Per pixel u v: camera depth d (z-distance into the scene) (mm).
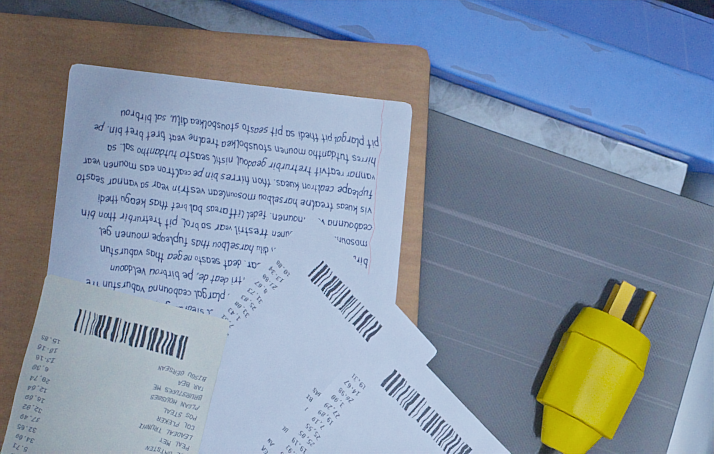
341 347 451
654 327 463
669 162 475
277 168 455
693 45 490
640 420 459
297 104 458
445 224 463
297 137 457
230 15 474
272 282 451
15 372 445
